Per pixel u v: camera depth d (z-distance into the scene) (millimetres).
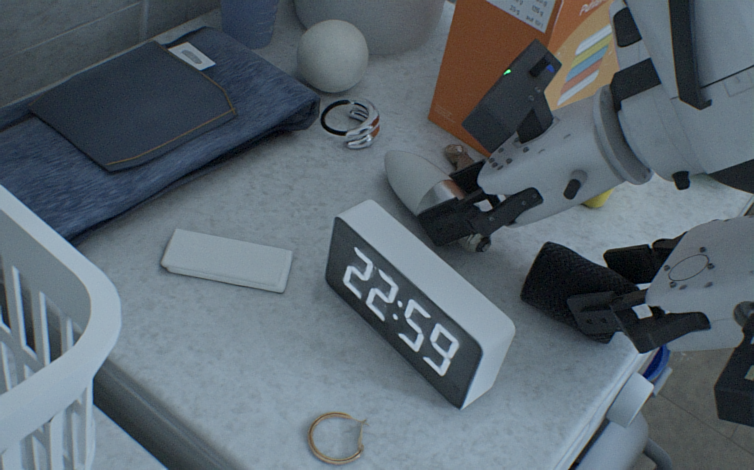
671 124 561
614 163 599
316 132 810
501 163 641
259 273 664
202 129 717
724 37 443
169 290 651
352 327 654
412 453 587
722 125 458
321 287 677
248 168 760
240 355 620
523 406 628
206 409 585
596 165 597
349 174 776
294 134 803
